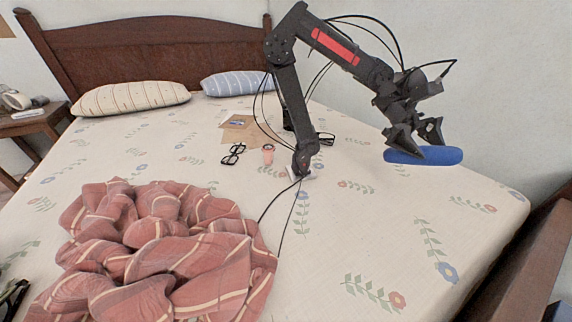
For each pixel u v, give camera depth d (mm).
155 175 629
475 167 700
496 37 559
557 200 496
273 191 555
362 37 930
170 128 932
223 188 568
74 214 421
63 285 255
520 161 594
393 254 398
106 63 1209
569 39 456
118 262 305
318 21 367
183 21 1284
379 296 335
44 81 1143
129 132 899
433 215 478
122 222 399
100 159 720
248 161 684
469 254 399
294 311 318
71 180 618
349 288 345
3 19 960
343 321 306
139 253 286
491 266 488
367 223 463
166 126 951
